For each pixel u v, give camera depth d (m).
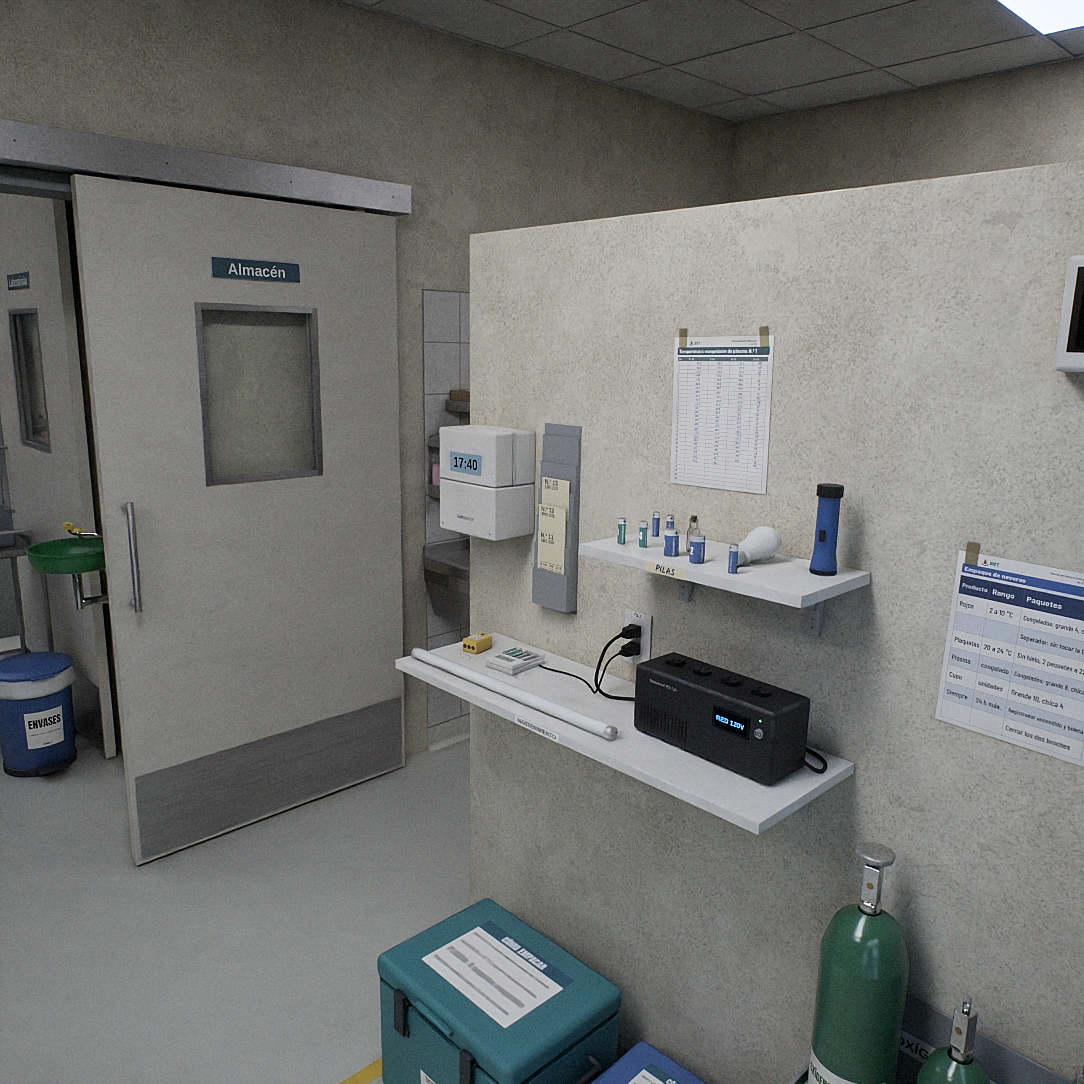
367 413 3.230
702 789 1.438
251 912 2.701
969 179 1.282
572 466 1.918
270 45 2.841
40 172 2.450
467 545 3.745
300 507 3.106
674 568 1.488
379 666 3.459
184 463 2.798
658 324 1.718
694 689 1.529
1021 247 1.245
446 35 3.282
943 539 1.379
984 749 1.378
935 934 1.479
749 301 1.568
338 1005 2.328
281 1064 2.135
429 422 3.514
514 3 2.987
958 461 1.347
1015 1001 1.397
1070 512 1.246
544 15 3.092
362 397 3.205
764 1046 1.775
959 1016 1.353
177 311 2.706
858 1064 1.438
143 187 2.581
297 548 3.125
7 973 2.425
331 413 3.129
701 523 1.710
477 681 1.850
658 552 1.587
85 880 2.847
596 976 1.960
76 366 3.326
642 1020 2.020
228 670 3.020
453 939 2.074
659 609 1.816
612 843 2.012
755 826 1.343
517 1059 1.731
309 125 2.975
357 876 2.892
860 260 1.414
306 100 2.953
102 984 2.390
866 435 1.446
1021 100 3.591
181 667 2.903
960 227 1.299
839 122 4.142
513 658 1.956
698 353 1.658
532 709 1.743
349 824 3.204
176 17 2.635
